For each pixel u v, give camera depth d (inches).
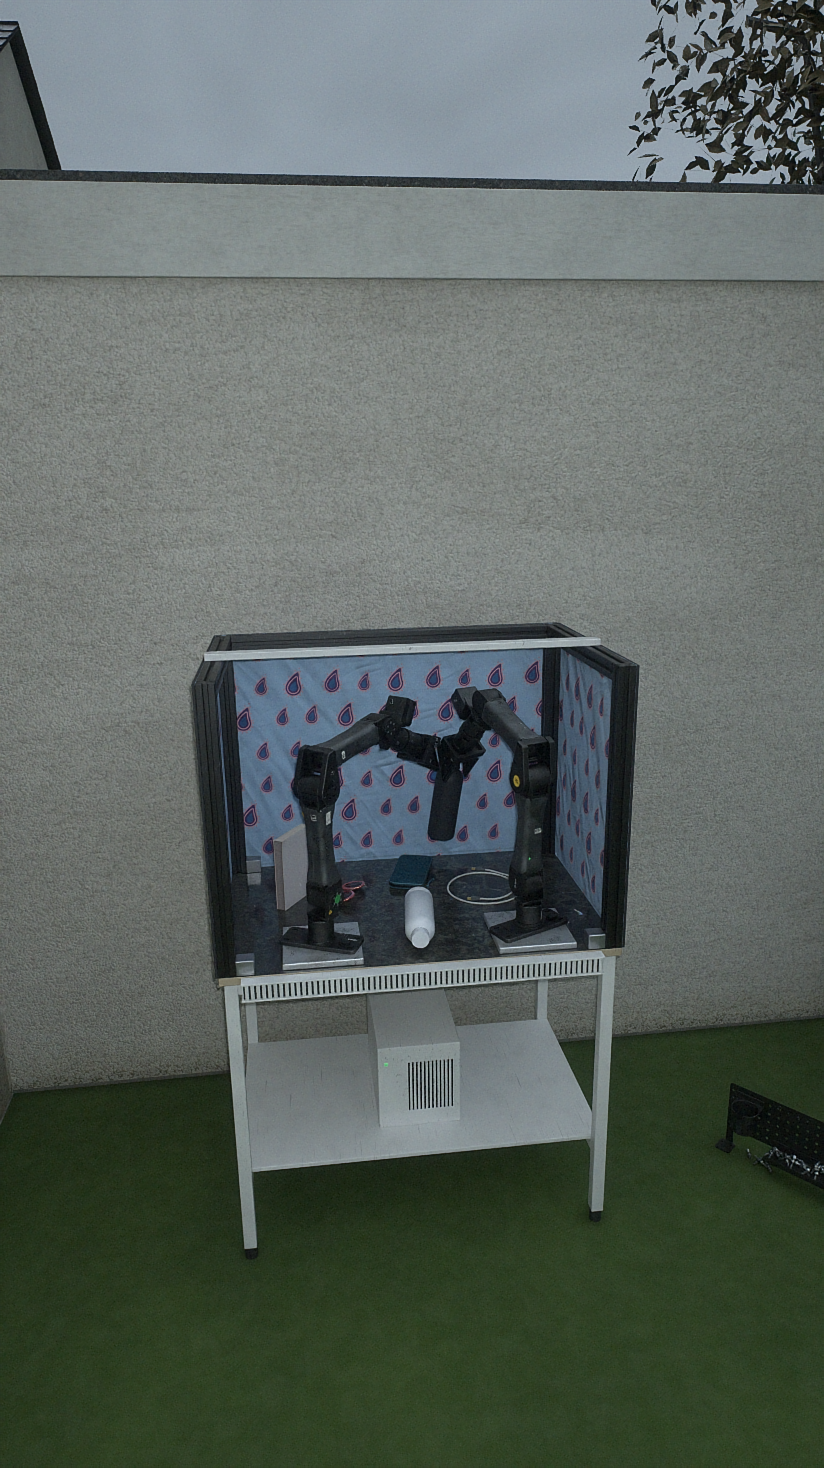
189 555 99.62
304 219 91.59
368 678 98.91
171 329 93.50
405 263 93.82
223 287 93.07
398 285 95.09
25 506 96.21
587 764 91.74
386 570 102.73
